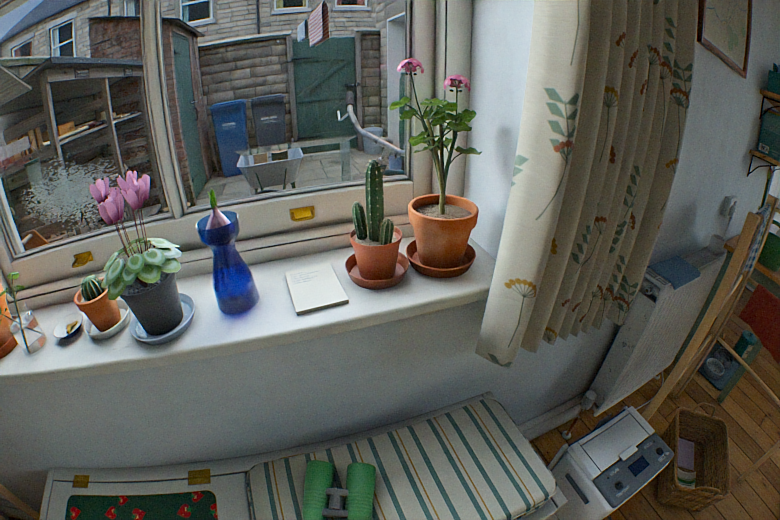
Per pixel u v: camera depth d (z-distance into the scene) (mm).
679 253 958
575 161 443
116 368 428
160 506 522
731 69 630
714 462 828
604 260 566
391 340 643
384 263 599
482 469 592
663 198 525
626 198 517
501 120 584
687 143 694
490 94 593
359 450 638
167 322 478
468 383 813
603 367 1023
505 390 905
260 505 514
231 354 496
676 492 750
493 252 705
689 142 696
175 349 462
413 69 595
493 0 495
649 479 569
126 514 476
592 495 600
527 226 476
